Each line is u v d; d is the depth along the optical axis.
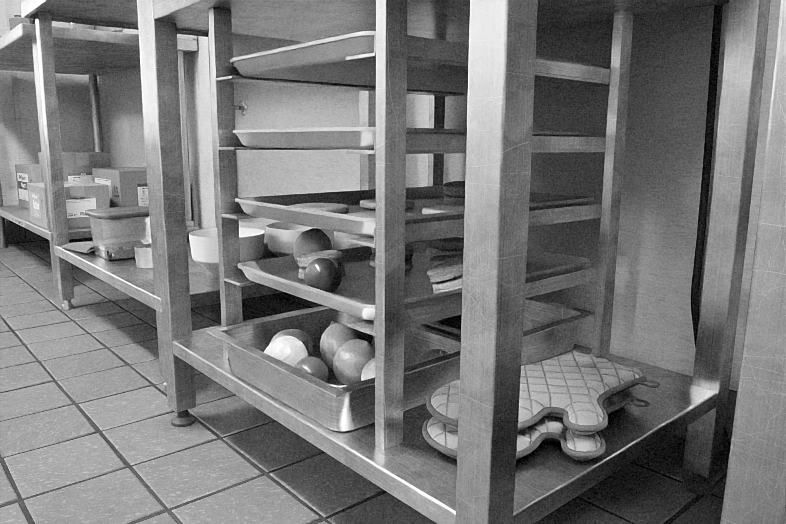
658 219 1.087
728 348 0.882
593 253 1.192
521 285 0.542
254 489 0.937
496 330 0.530
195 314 1.888
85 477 0.964
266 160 2.069
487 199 0.517
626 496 0.922
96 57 2.512
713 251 0.867
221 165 0.949
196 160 2.480
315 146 0.782
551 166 1.240
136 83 2.880
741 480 0.387
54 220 1.860
